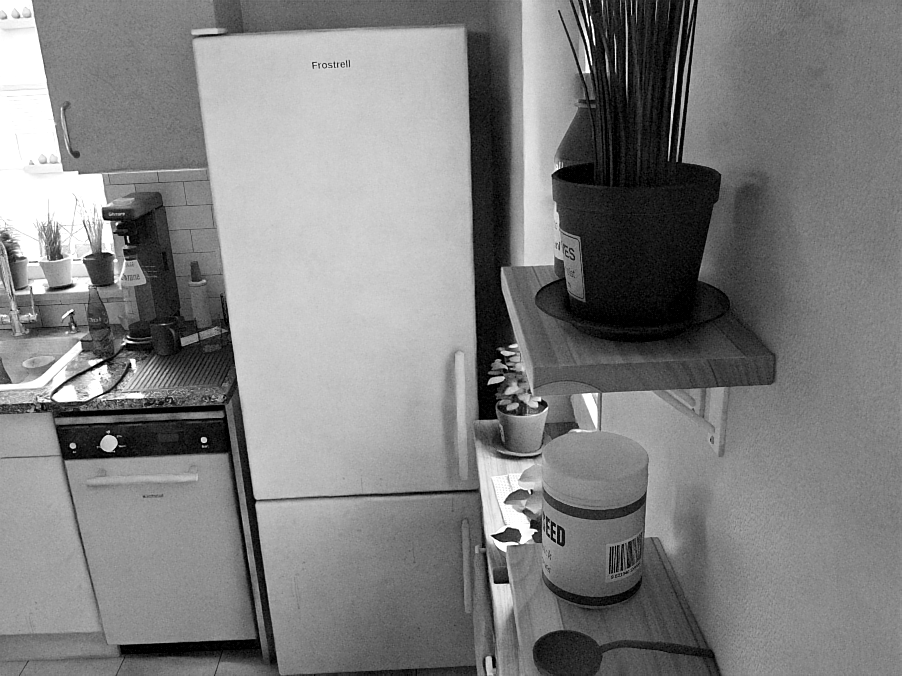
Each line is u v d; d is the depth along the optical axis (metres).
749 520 0.515
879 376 0.353
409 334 2.067
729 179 0.523
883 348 0.348
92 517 2.316
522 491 1.257
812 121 0.404
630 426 0.835
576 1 1.603
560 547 0.642
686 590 0.660
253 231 1.965
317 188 1.935
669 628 0.625
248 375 2.091
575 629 0.628
